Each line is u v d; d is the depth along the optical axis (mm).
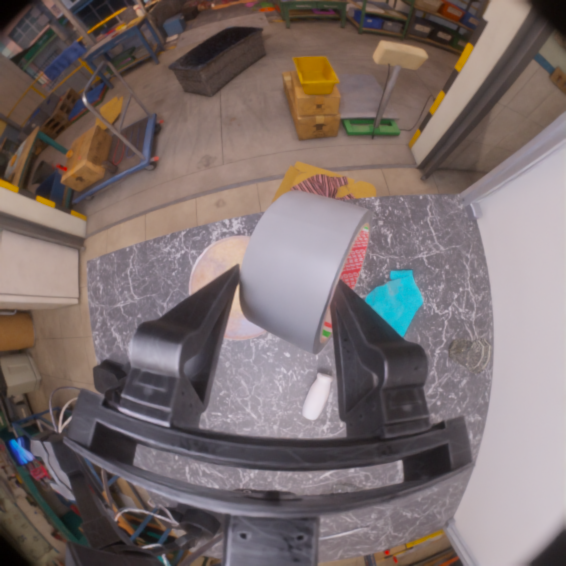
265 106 1424
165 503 506
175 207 1413
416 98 1340
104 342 560
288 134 1389
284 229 121
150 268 560
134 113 1555
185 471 512
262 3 1623
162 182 1440
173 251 557
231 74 1425
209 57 1138
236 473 502
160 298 551
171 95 1528
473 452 436
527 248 314
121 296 563
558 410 160
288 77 1219
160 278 555
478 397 458
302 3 1116
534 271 299
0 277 635
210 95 1467
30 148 792
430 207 512
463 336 481
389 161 1321
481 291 483
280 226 122
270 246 121
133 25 883
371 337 88
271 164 1380
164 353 67
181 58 1171
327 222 117
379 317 100
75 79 2336
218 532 474
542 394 233
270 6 1612
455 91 631
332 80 871
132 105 1575
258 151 1395
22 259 841
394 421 62
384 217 520
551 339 238
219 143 1425
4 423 845
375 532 436
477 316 480
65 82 2063
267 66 1469
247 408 515
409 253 510
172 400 62
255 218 545
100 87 1555
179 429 59
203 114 1465
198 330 83
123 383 460
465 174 1267
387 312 494
